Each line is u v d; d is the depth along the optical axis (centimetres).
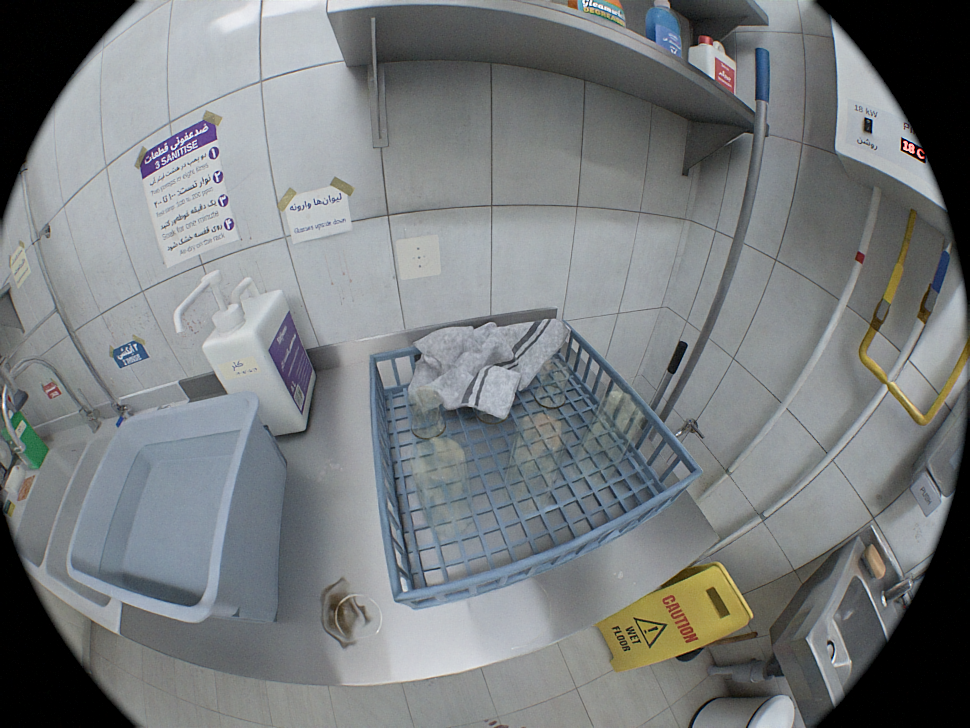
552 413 51.8
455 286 61.0
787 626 19.3
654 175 54.8
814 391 37.7
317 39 23.6
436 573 30.6
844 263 25.3
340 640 22.4
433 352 49.5
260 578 23.1
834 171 19.8
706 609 43.0
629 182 55.0
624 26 22.4
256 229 40.8
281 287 49.1
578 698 55.7
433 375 53.8
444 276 58.9
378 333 62.4
